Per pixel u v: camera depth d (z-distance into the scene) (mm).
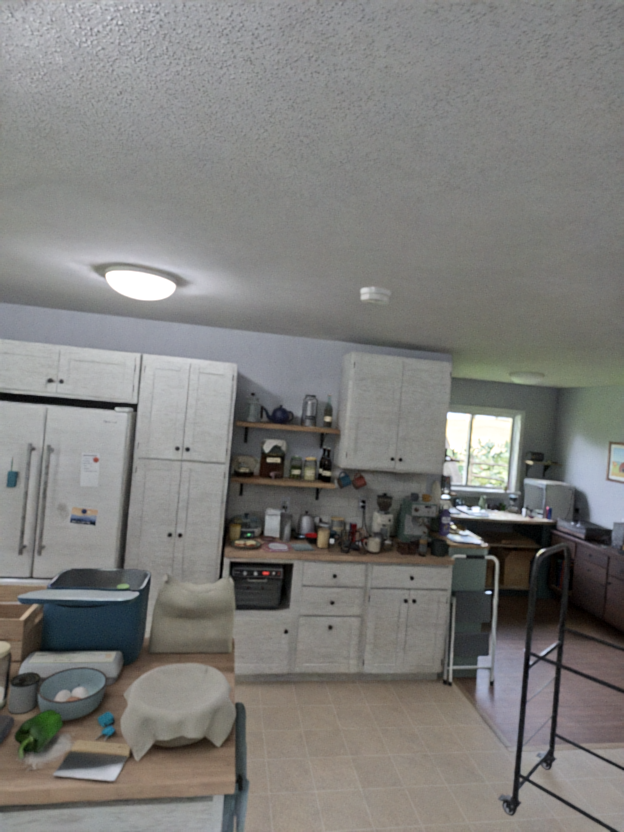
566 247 1529
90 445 2863
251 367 3742
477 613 3522
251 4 715
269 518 3600
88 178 1338
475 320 2674
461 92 863
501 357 3940
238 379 3726
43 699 1346
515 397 5987
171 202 1449
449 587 3430
